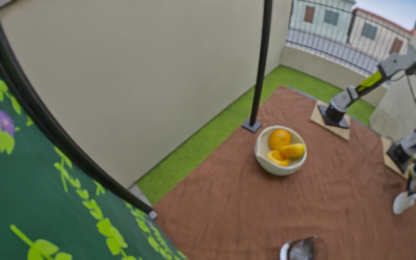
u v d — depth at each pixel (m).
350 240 0.237
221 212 0.362
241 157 0.483
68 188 0.102
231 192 0.401
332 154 0.450
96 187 0.174
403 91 0.867
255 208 0.361
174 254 0.236
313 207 0.335
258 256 0.271
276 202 0.366
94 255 0.068
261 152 0.461
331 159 0.436
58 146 0.124
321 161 0.437
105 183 0.206
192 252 0.289
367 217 0.263
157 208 0.374
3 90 0.051
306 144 0.496
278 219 0.331
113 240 0.110
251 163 0.464
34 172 0.064
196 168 0.464
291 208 0.346
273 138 0.446
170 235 0.320
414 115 0.629
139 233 0.189
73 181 0.120
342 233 0.259
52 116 0.115
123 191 0.243
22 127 0.069
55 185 0.083
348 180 0.367
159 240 0.242
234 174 0.441
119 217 0.172
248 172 0.442
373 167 0.374
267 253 0.273
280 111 0.635
